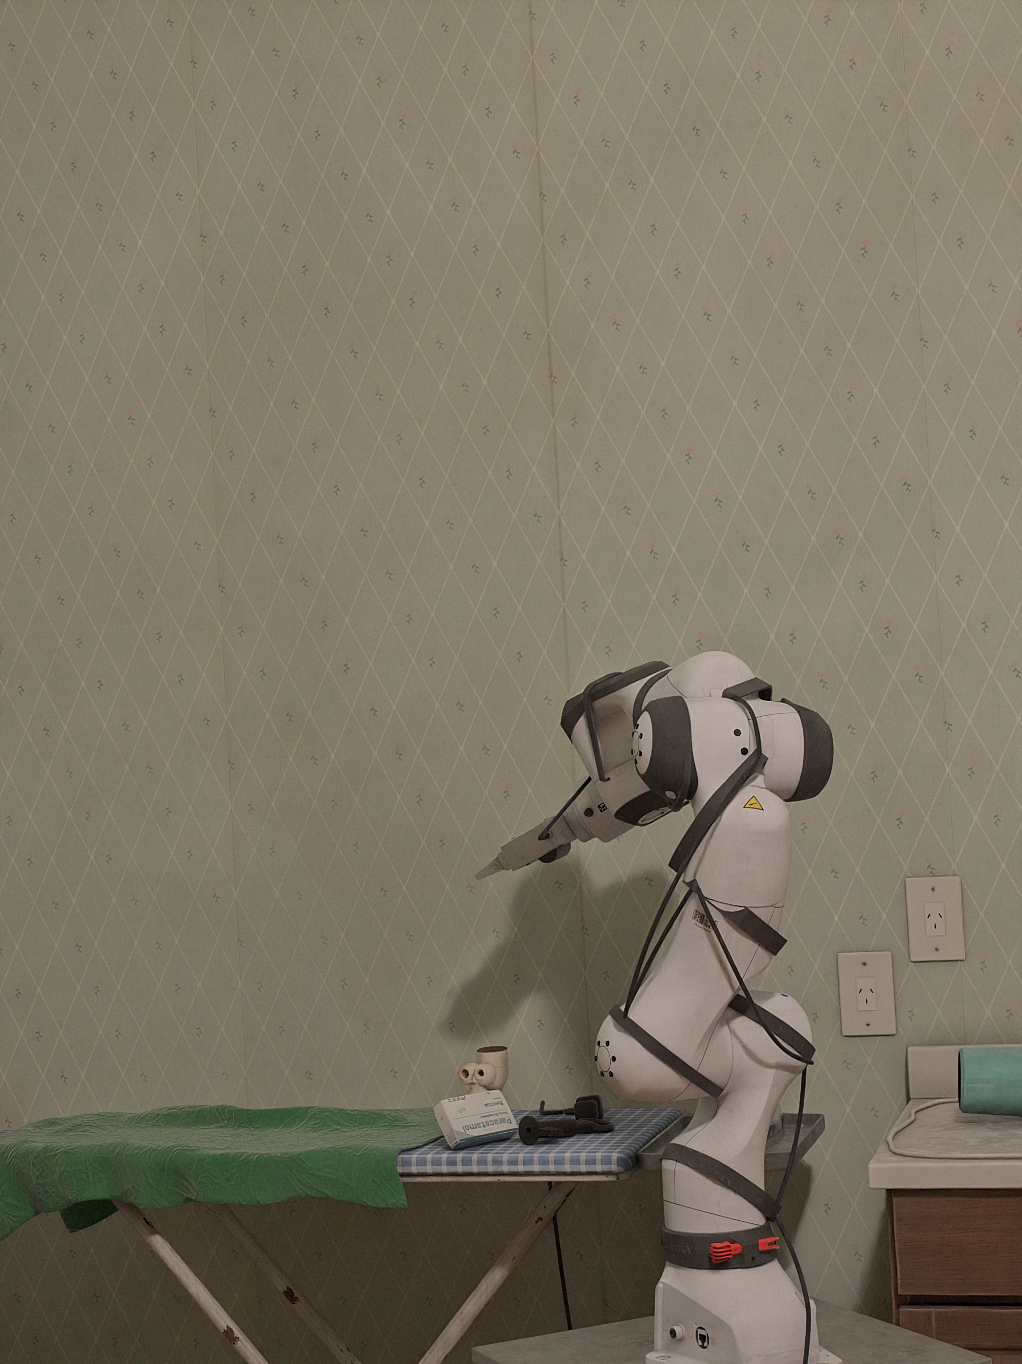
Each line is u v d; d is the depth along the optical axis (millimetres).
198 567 3537
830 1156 3268
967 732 3226
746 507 3314
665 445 3346
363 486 3468
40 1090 3594
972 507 3229
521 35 3413
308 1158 3004
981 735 3221
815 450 3289
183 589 3543
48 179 3614
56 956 3590
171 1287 3531
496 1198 3397
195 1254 3522
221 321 3533
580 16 3390
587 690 2873
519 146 3411
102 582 3579
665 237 3351
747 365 3316
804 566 3290
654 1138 3032
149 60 3571
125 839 3563
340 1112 3226
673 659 3339
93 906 3575
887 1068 3249
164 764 3547
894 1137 2903
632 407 3360
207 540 3534
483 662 3414
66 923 3587
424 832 3435
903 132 3262
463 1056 3414
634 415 3359
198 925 3528
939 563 3240
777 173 3309
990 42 3232
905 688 3250
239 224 3527
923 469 3248
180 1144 3089
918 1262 2732
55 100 3612
